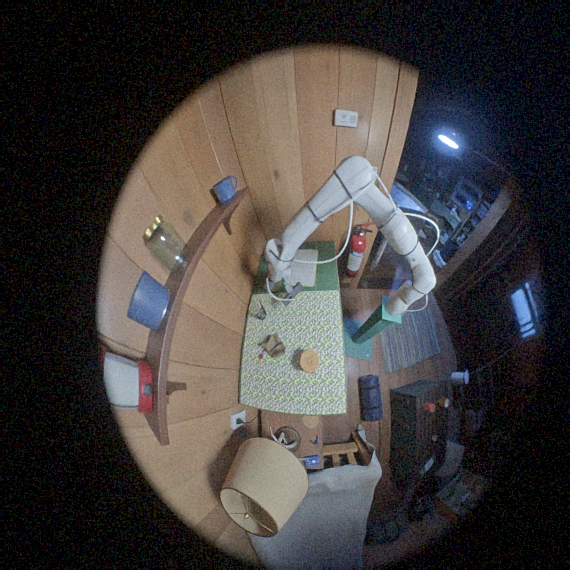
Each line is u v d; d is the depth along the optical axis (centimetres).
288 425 56.1
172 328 12.0
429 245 212.6
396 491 52.8
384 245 126.0
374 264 153.2
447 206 163.1
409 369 117.1
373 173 17.2
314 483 35.0
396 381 113.4
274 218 73.7
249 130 21.3
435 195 205.1
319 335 58.8
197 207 21.6
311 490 35.2
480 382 58.0
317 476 39.5
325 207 22.9
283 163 42.7
